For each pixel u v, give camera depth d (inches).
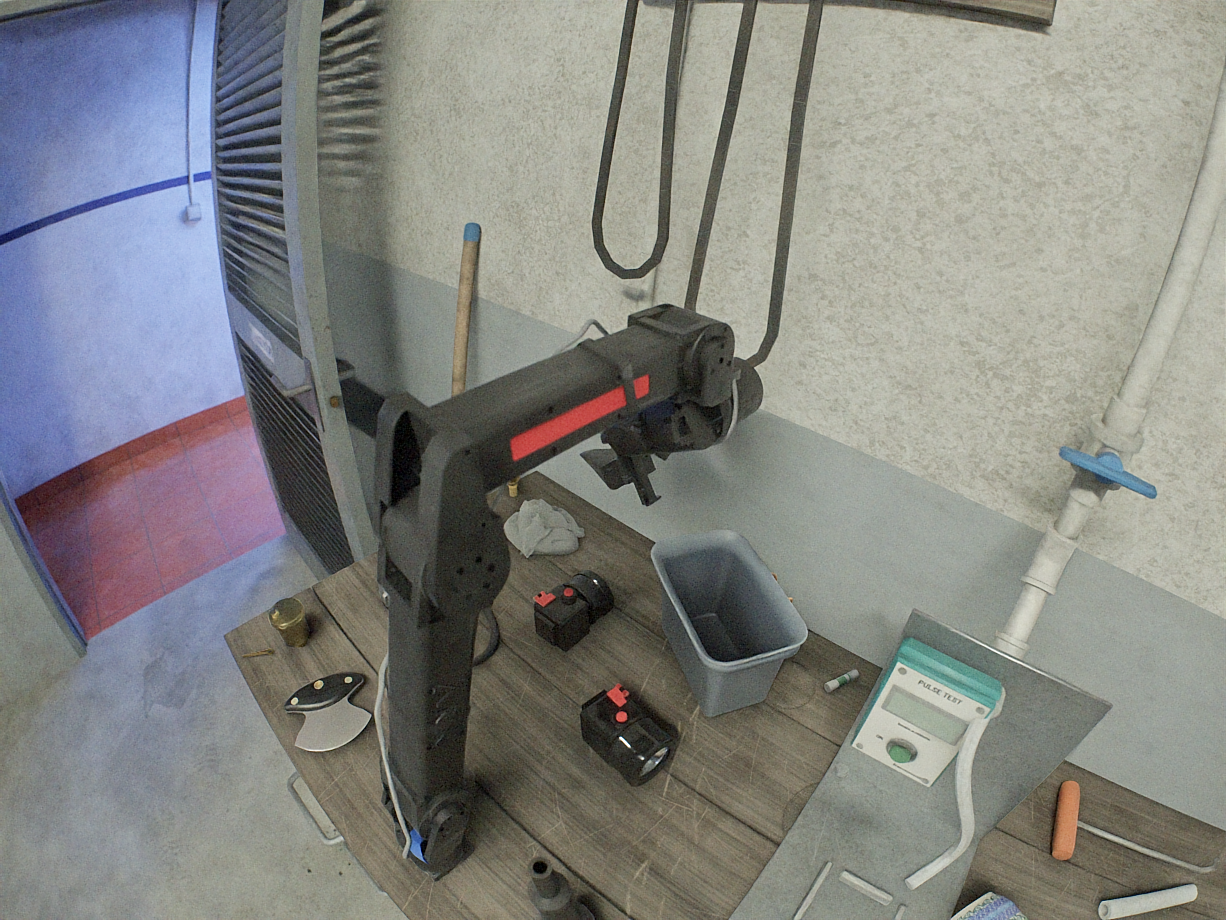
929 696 17.75
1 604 29.22
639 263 28.45
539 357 35.85
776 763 23.91
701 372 17.63
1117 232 16.46
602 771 22.15
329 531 51.60
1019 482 22.07
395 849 16.85
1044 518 21.98
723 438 20.65
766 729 25.45
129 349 71.07
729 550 29.29
